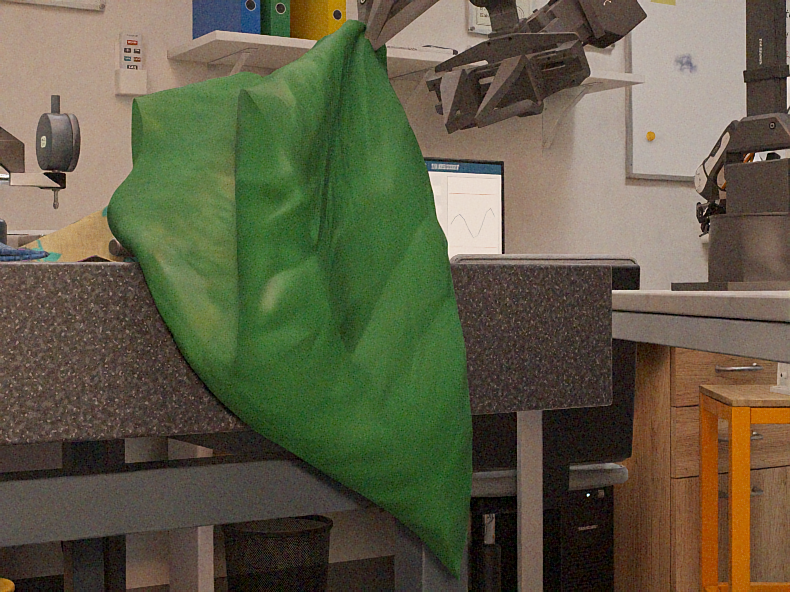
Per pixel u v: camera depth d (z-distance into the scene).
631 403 2.693
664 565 3.173
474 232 3.506
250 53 3.185
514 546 3.345
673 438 3.147
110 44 3.182
